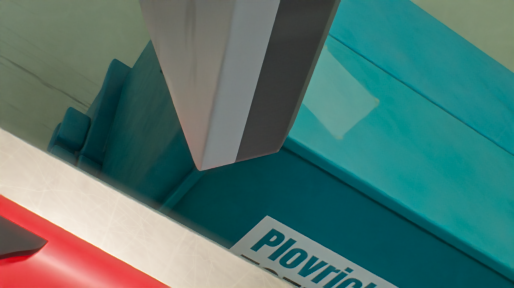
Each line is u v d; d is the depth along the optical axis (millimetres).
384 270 672
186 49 72
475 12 1035
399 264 667
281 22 59
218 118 69
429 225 628
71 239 232
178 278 324
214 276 337
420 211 624
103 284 225
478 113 791
